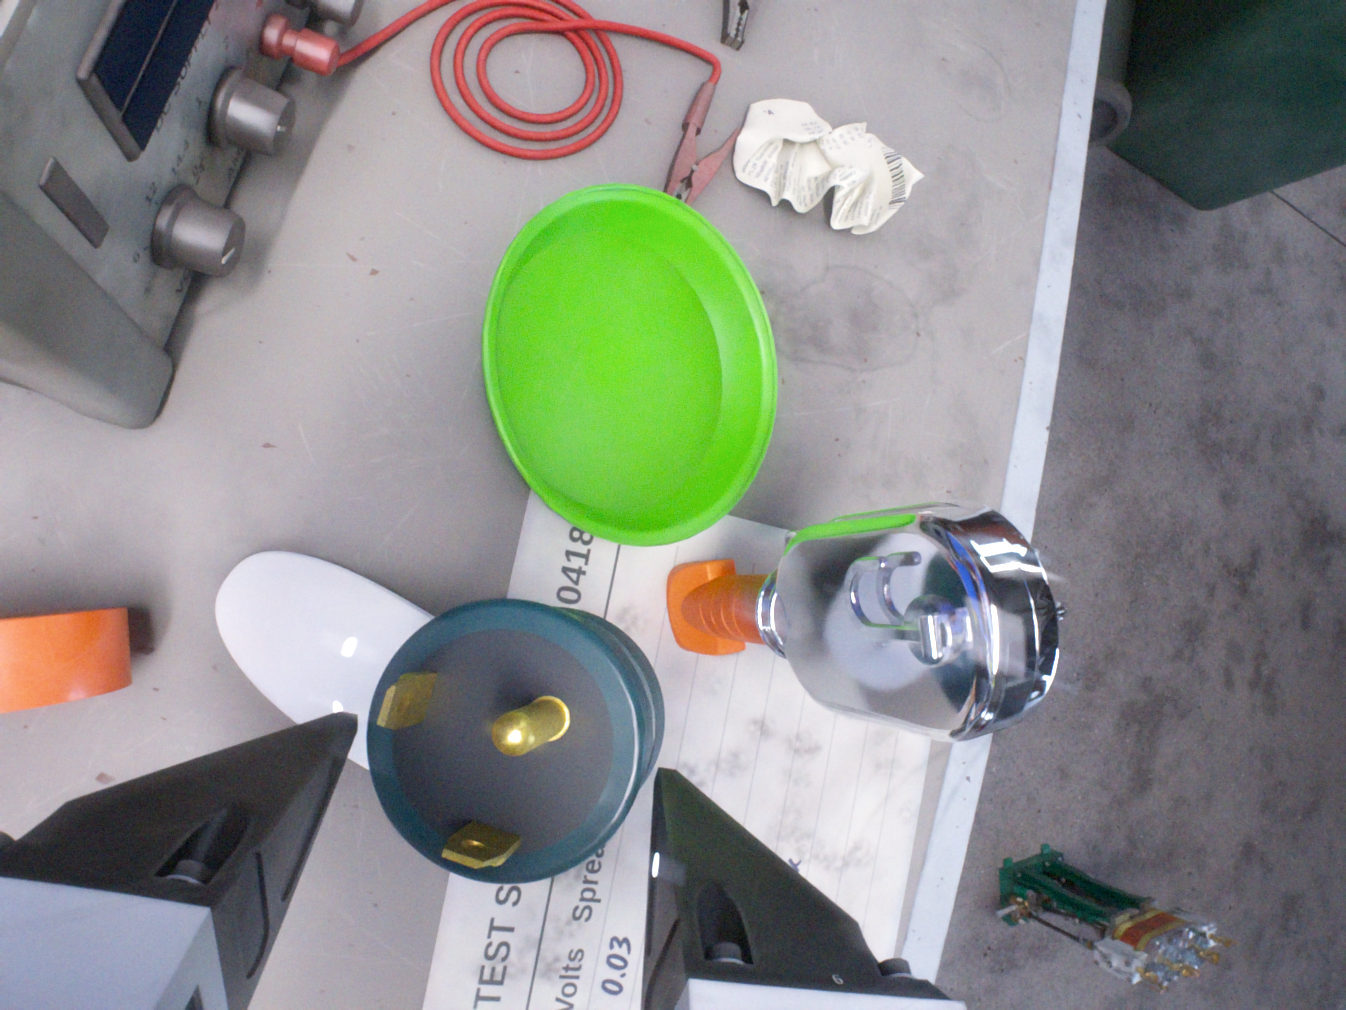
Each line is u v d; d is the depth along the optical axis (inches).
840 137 14.37
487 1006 11.07
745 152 13.62
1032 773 59.18
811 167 14.56
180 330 10.51
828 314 14.40
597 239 11.69
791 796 13.19
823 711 13.56
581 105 12.89
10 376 7.64
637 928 12.01
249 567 10.32
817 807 13.35
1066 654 61.53
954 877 14.26
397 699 5.62
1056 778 60.06
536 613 6.37
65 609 9.68
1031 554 6.47
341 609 10.21
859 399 14.46
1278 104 57.68
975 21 16.74
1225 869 66.66
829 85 15.00
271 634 9.95
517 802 6.10
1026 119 16.97
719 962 4.29
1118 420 66.39
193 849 4.34
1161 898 63.37
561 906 11.63
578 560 12.28
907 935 13.79
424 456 11.60
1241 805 68.20
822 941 4.65
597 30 13.14
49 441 9.79
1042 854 58.48
